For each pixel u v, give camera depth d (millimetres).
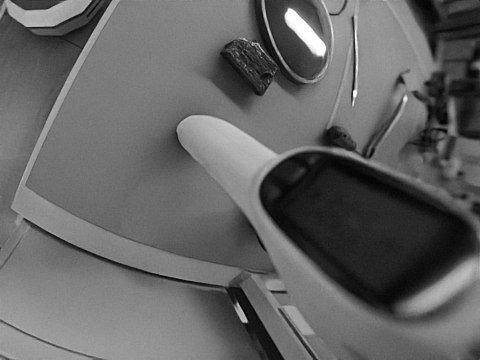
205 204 146
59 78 944
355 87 109
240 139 71
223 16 131
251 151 61
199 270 156
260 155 56
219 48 134
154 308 154
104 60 144
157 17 137
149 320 134
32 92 965
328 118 122
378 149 107
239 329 121
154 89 143
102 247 163
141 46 141
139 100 144
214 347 97
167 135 144
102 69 145
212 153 80
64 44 927
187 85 140
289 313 78
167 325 128
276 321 75
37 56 947
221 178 71
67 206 159
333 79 117
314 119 125
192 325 130
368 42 100
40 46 941
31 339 78
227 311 156
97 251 164
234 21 130
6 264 146
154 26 138
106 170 152
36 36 938
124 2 139
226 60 129
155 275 223
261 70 114
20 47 952
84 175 154
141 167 149
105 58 144
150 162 147
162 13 137
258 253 143
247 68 116
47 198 160
